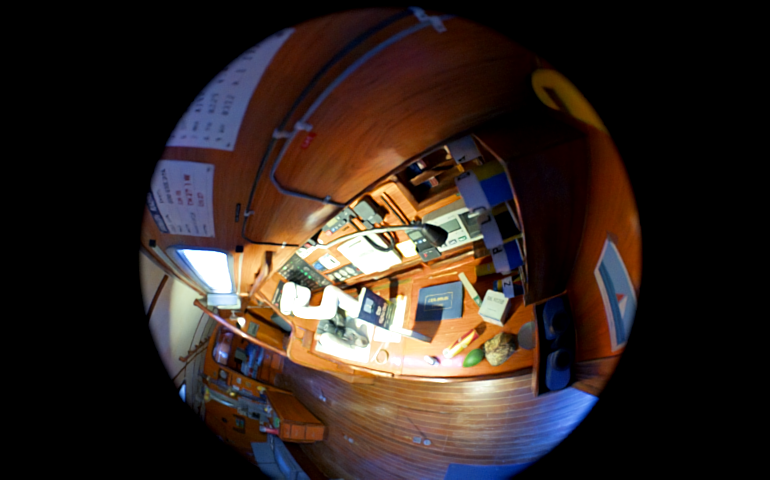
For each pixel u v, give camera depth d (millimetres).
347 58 53
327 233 681
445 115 123
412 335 565
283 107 77
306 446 1225
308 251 825
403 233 625
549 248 145
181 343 354
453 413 888
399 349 713
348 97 91
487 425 641
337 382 1850
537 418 411
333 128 121
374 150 164
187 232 136
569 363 108
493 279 605
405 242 654
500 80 66
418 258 694
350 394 1609
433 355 596
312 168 165
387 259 702
